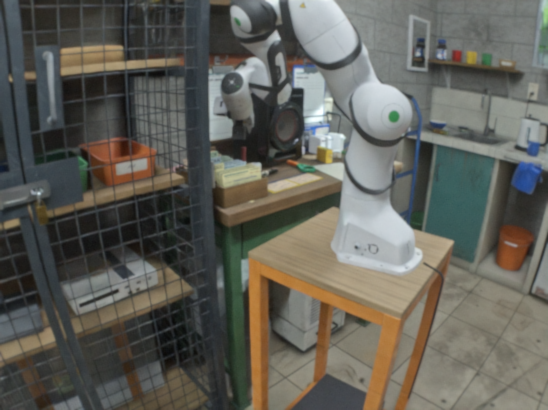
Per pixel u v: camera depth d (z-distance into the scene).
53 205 0.706
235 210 1.076
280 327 1.806
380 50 2.243
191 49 0.867
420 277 0.781
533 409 1.302
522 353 1.634
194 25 0.842
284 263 0.836
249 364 1.474
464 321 1.932
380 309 0.694
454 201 2.399
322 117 1.950
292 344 1.766
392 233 0.807
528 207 2.471
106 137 1.279
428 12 2.538
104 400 1.187
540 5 2.071
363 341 1.821
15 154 0.624
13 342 0.828
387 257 0.814
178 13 1.316
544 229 1.969
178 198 1.261
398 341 0.710
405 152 2.676
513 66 2.184
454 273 2.430
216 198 1.105
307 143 1.776
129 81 1.221
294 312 1.693
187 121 0.967
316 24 0.677
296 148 1.590
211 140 1.531
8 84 0.577
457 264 2.511
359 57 0.712
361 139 0.752
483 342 1.750
